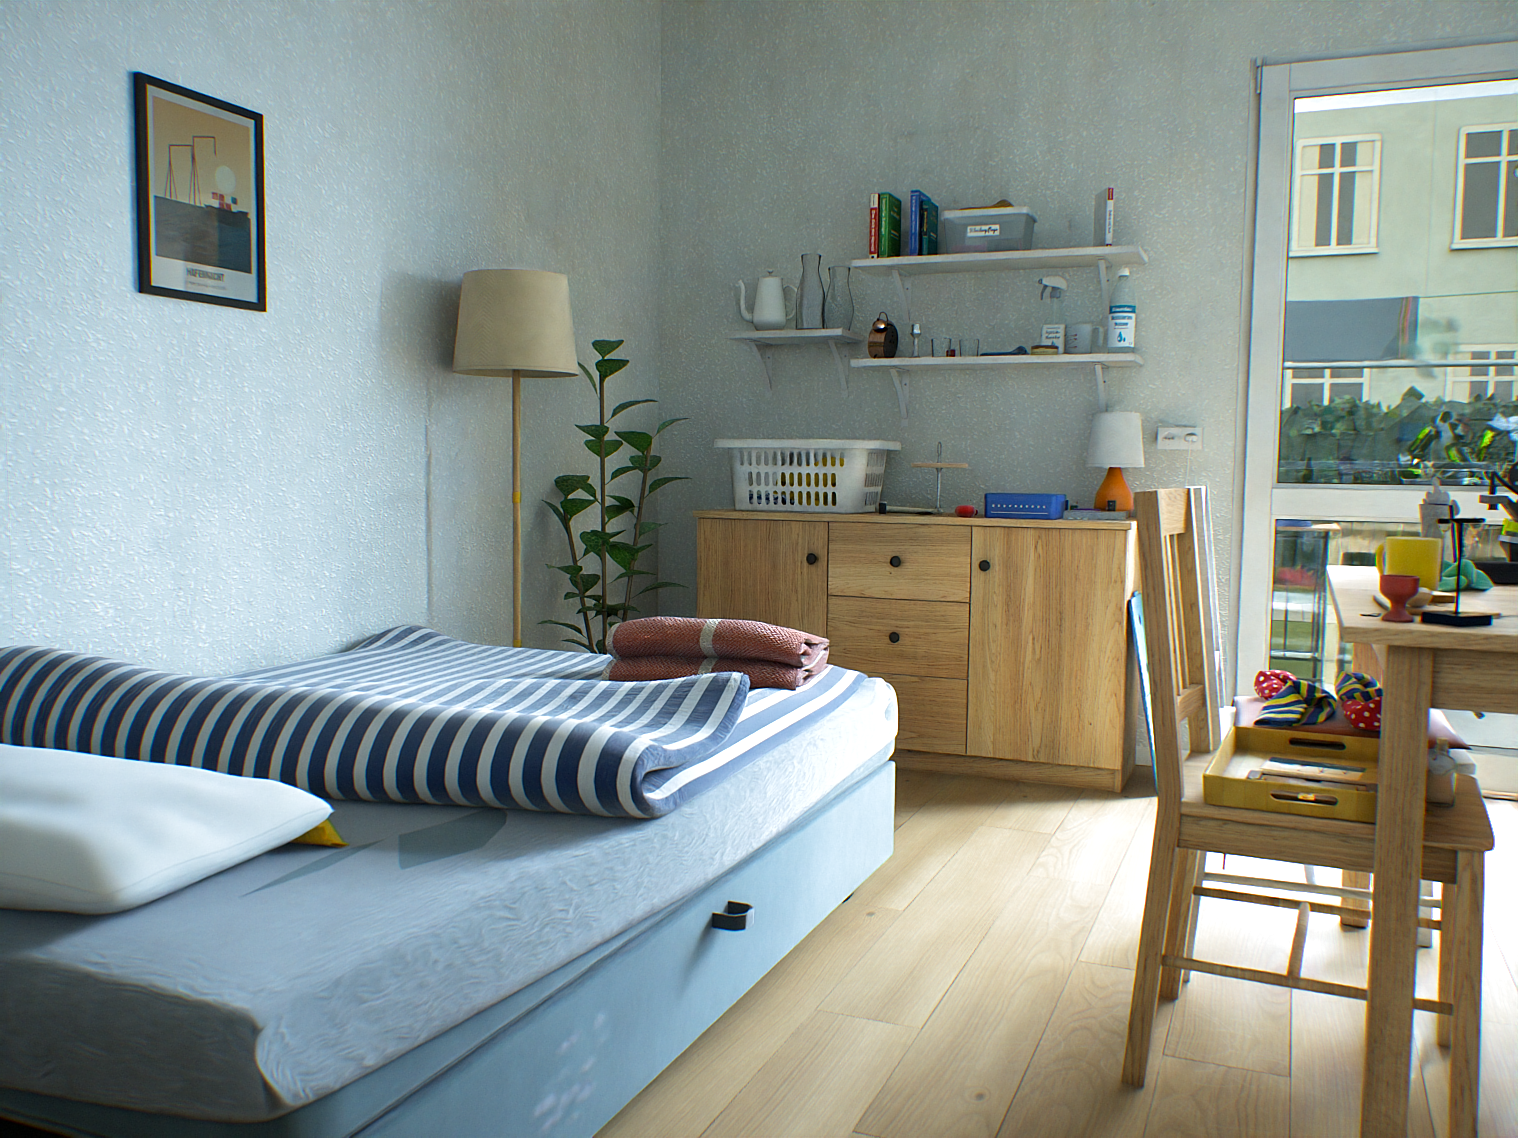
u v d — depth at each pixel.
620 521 4.535
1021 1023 2.223
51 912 1.416
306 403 3.081
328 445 3.157
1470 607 1.852
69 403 2.489
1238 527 4.030
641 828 1.808
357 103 3.201
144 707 2.015
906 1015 2.250
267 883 1.526
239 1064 1.151
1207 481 4.055
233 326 2.861
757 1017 2.234
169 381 2.706
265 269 2.920
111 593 2.595
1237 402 4.006
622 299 4.482
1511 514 2.382
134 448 2.632
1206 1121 1.895
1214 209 3.993
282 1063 1.157
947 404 4.356
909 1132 1.854
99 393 2.550
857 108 4.404
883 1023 2.216
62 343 2.469
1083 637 3.813
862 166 4.411
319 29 3.069
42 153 2.414
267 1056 1.140
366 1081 1.268
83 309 2.508
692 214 4.665
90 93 2.503
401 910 1.440
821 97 4.450
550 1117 1.603
